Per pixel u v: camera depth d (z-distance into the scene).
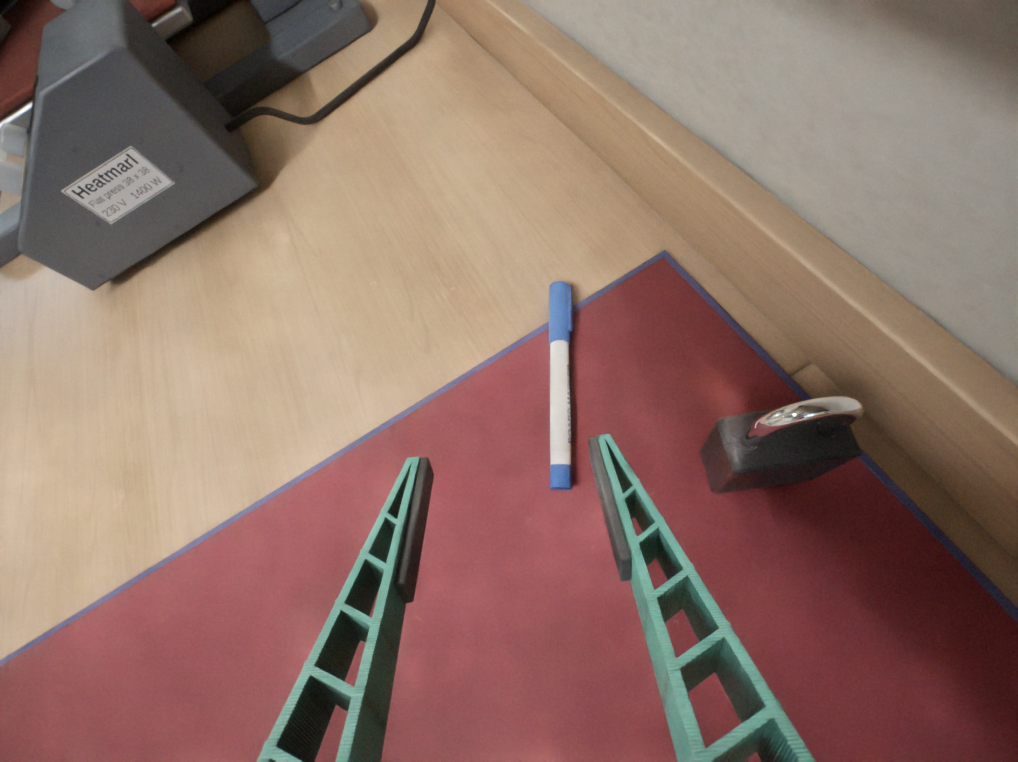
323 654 0.067
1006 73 0.128
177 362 0.385
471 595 0.247
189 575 0.298
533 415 0.280
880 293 0.199
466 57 0.452
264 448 0.326
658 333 0.280
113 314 0.436
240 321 0.385
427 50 0.476
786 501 0.227
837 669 0.196
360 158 0.432
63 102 0.324
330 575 0.273
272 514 0.300
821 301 0.218
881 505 0.216
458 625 0.243
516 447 0.274
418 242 0.368
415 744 0.226
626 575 0.077
